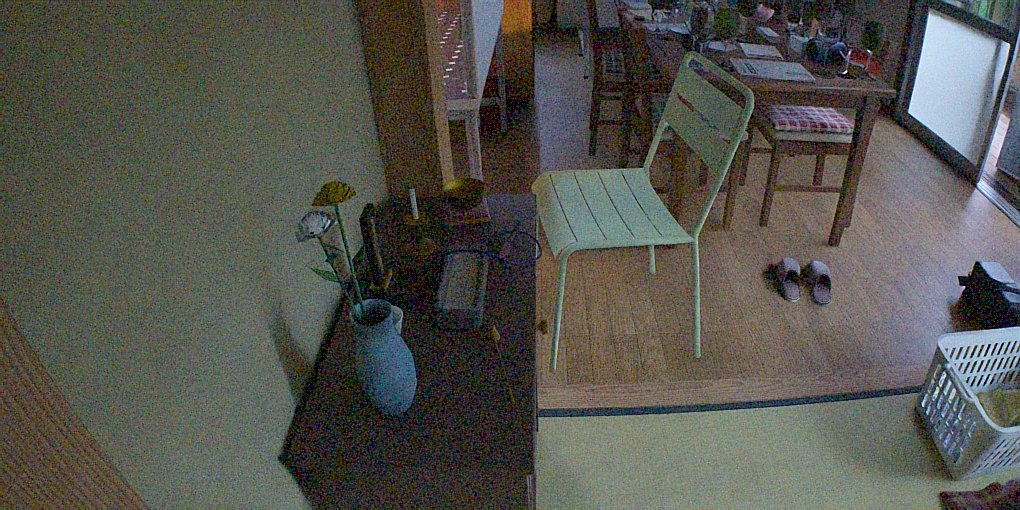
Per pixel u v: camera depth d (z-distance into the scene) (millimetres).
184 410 476
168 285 464
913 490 1270
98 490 335
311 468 680
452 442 673
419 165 1184
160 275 453
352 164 992
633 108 2424
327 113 866
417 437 680
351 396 737
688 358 1752
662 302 1979
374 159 1128
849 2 3771
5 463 255
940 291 1925
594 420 1577
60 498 296
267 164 666
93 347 362
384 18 1009
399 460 653
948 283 1960
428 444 671
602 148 3024
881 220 2356
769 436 1481
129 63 399
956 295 1897
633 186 1771
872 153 2934
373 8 998
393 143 1157
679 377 1689
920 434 1414
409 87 1088
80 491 317
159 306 450
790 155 2896
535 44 4863
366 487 697
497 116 3241
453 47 2183
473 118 1713
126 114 401
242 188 604
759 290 2003
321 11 822
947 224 2309
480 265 921
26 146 296
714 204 2510
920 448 1375
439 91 1165
